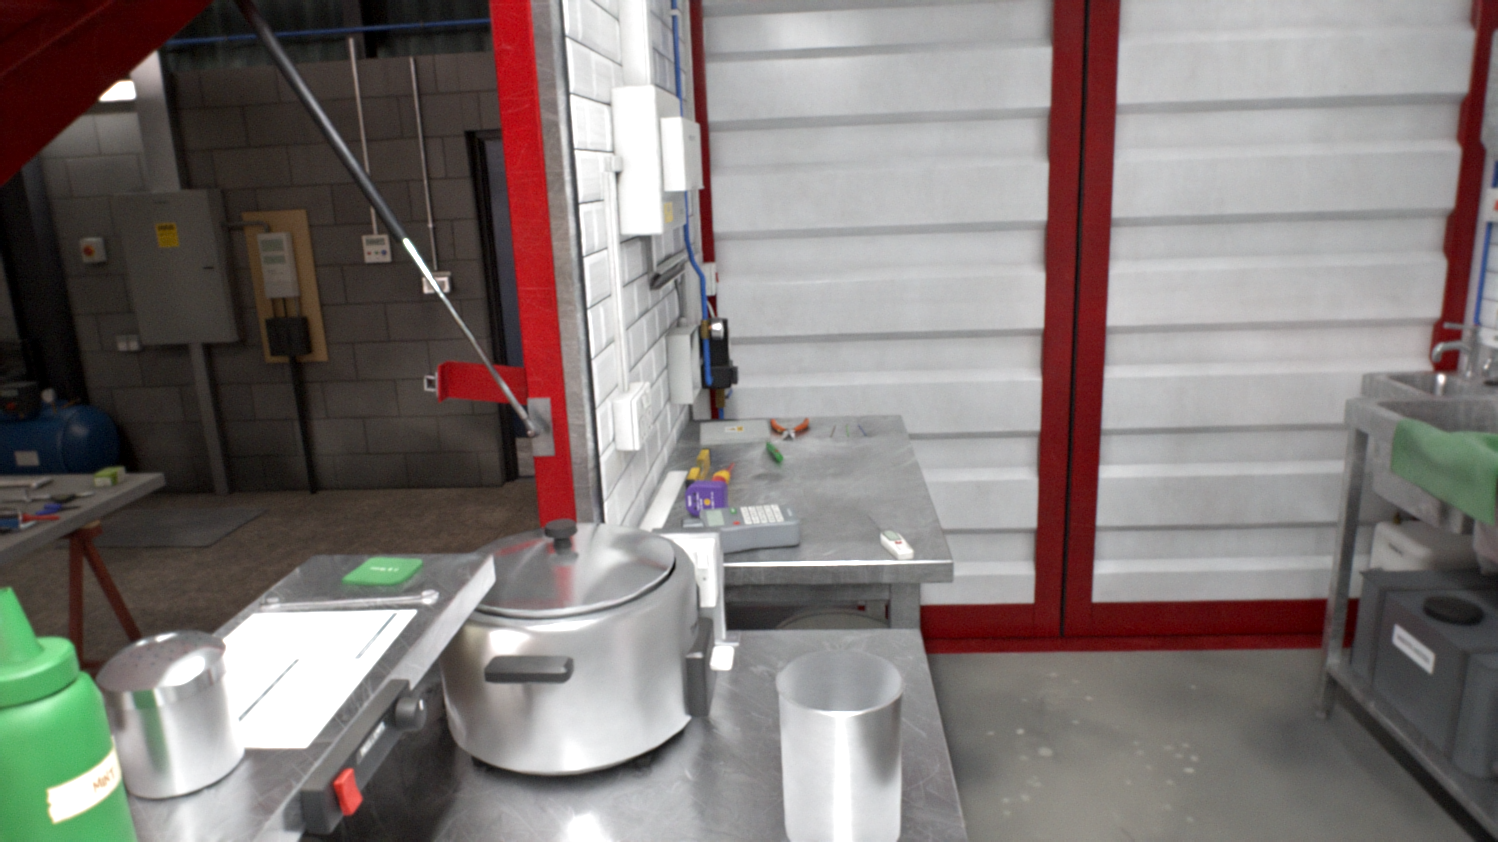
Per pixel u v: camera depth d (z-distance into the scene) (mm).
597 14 1566
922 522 1738
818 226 2892
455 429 5724
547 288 1414
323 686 724
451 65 5202
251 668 755
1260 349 2926
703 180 2873
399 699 715
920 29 2762
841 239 2927
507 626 1017
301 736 657
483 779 1090
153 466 5914
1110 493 3040
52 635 4043
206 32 5484
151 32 1403
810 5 2751
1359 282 2828
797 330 2974
